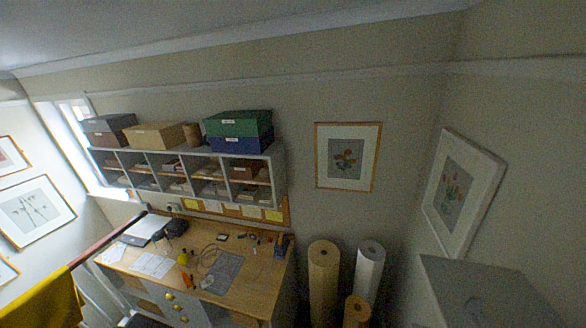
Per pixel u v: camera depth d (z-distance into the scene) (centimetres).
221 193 128.5
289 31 90.9
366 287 121.6
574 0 35.9
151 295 146.9
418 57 81.7
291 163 124.8
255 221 158.3
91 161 218.0
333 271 122.1
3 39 75.9
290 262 145.4
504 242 49.1
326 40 88.7
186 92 123.8
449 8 71.9
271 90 107.0
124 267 143.2
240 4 65.1
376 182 113.5
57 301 133.9
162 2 57.3
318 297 135.9
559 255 36.4
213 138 104.4
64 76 150.3
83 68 140.6
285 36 92.9
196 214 181.9
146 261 146.6
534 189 42.2
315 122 106.3
